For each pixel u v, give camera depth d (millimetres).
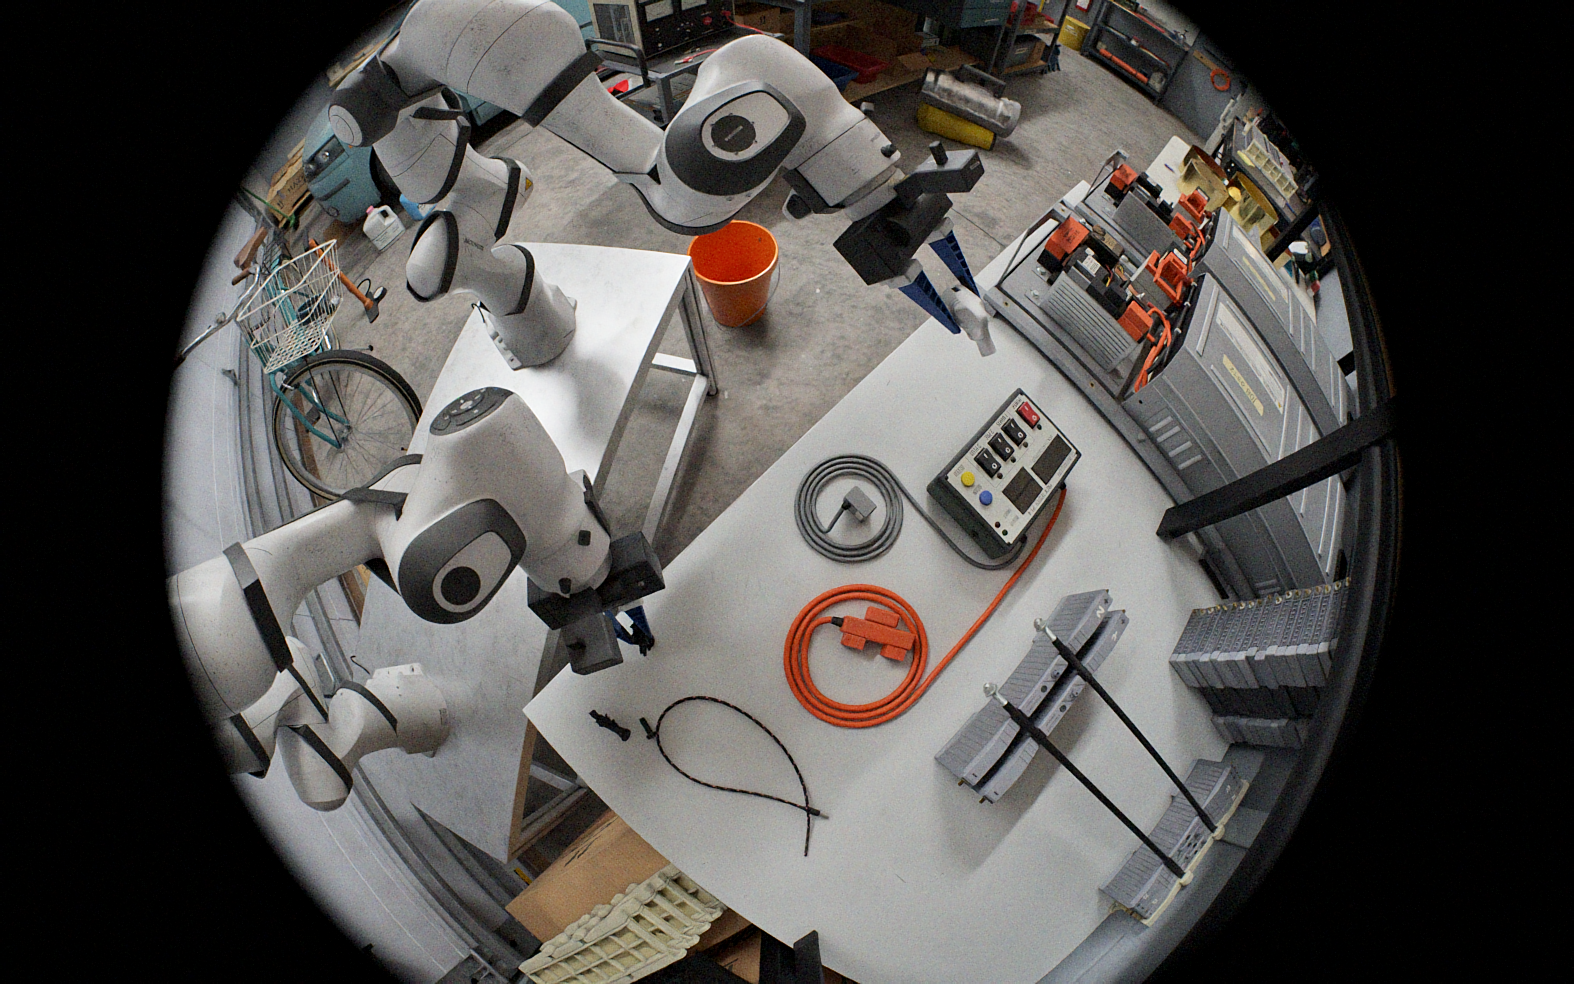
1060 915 440
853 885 480
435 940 495
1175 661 533
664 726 539
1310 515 417
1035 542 601
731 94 272
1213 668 452
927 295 410
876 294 1586
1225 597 560
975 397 654
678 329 1541
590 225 1684
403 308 1609
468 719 673
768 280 1363
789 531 603
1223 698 479
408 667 681
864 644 568
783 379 1494
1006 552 541
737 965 498
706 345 1228
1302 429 457
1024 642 566
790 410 1467
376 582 729
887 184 349
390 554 271
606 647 374
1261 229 713
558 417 818
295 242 1905
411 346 1551
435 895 633
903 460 628
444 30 165
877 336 1540
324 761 333
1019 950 424
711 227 416
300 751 304
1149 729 523
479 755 656
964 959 428
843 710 547
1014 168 1842
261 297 1412
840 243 378
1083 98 2235
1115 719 532
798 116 294
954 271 441
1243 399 462
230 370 947
